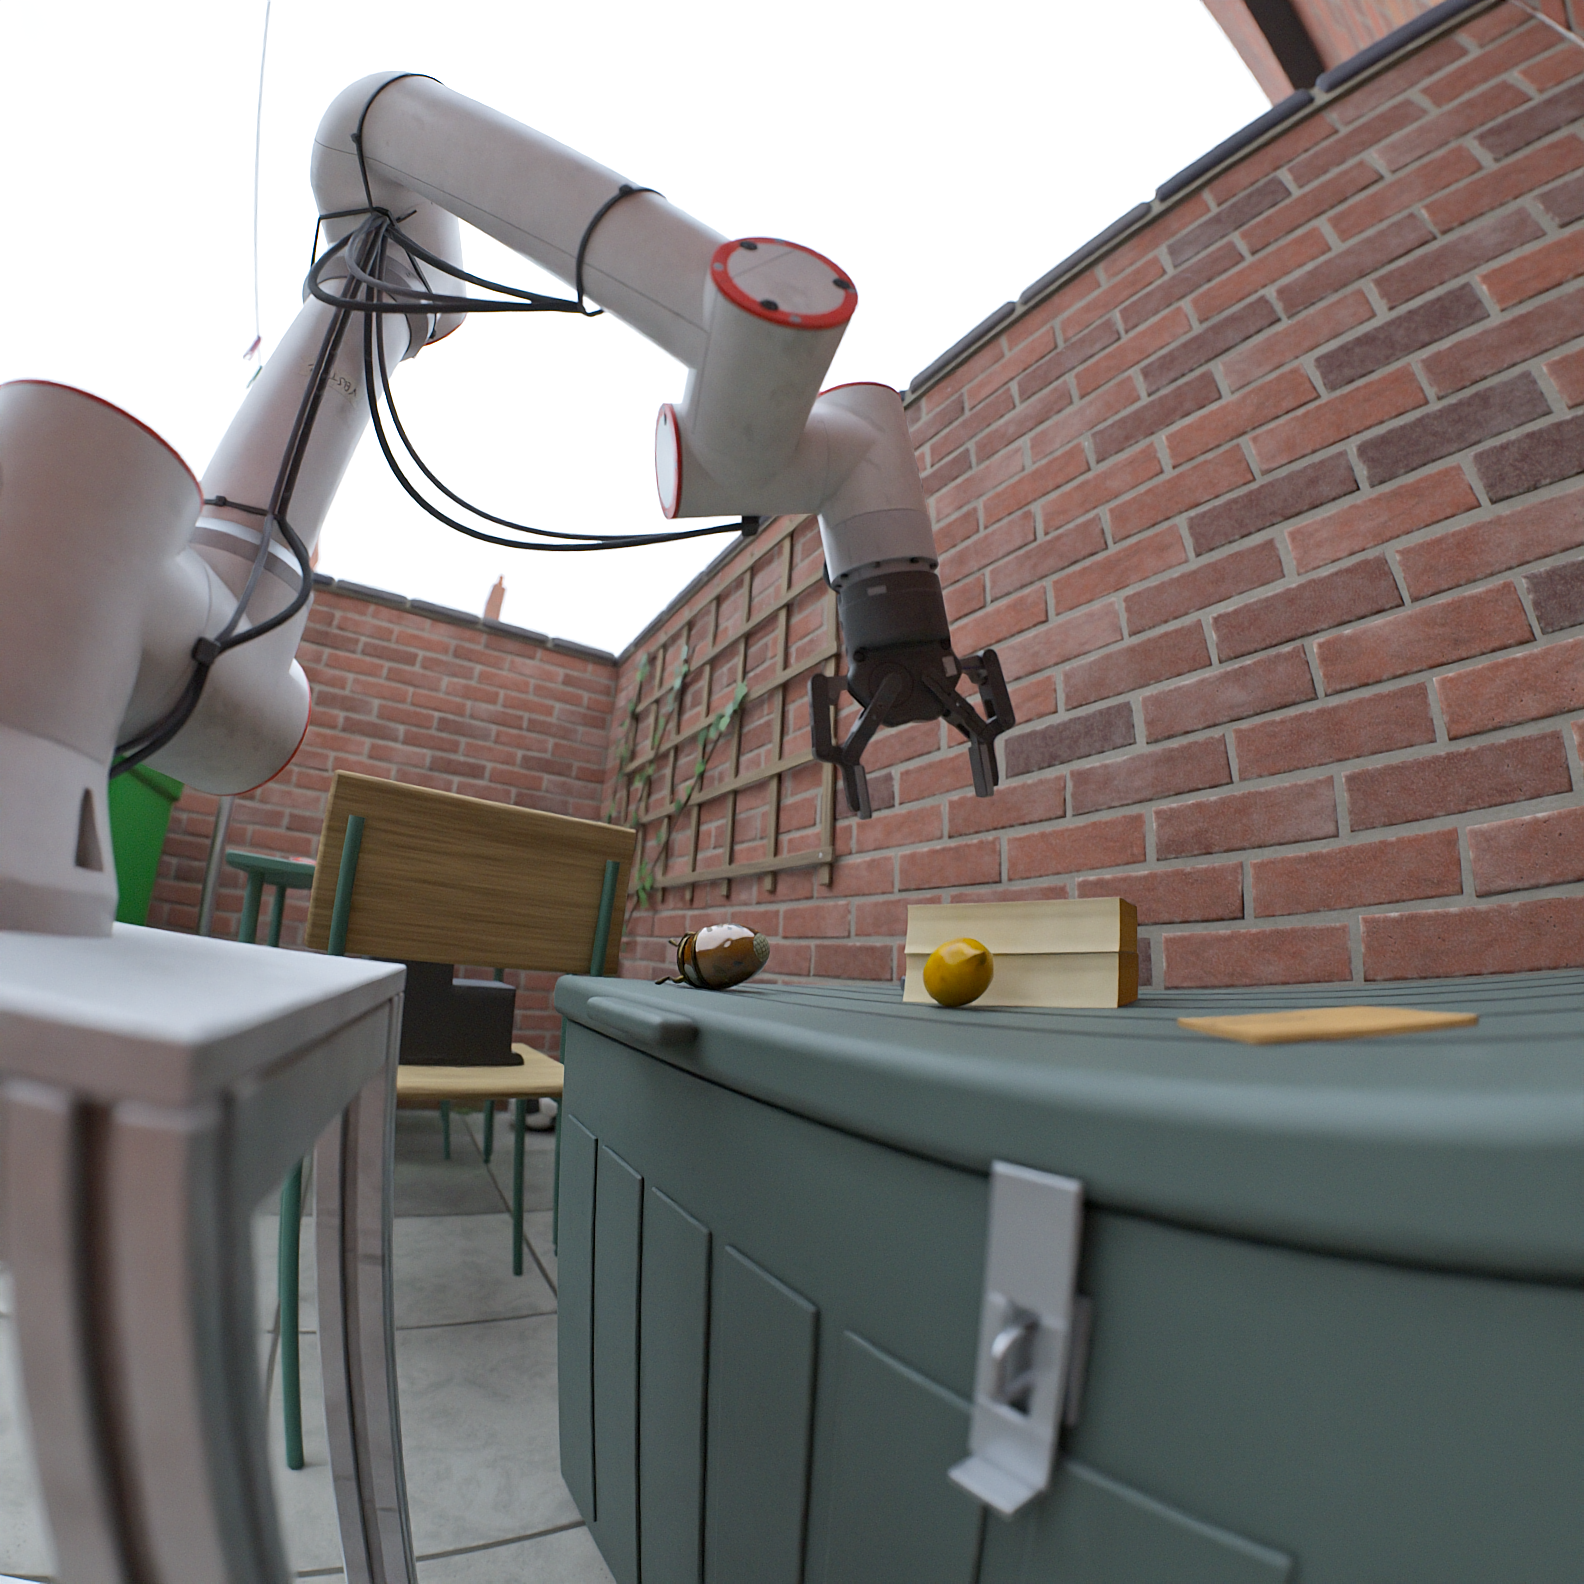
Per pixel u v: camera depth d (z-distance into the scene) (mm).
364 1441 238
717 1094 355
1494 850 405
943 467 1150
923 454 1210
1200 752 675
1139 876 714
